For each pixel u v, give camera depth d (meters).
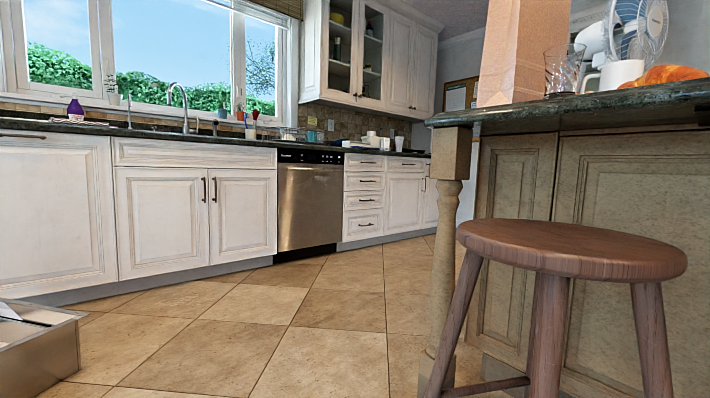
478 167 1.076
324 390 1.027
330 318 1.515
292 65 2.805
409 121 3.941
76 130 1.446
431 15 3.355
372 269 2.266
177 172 1.766
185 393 0.994
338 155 2.492
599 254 0.399
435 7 3.187
